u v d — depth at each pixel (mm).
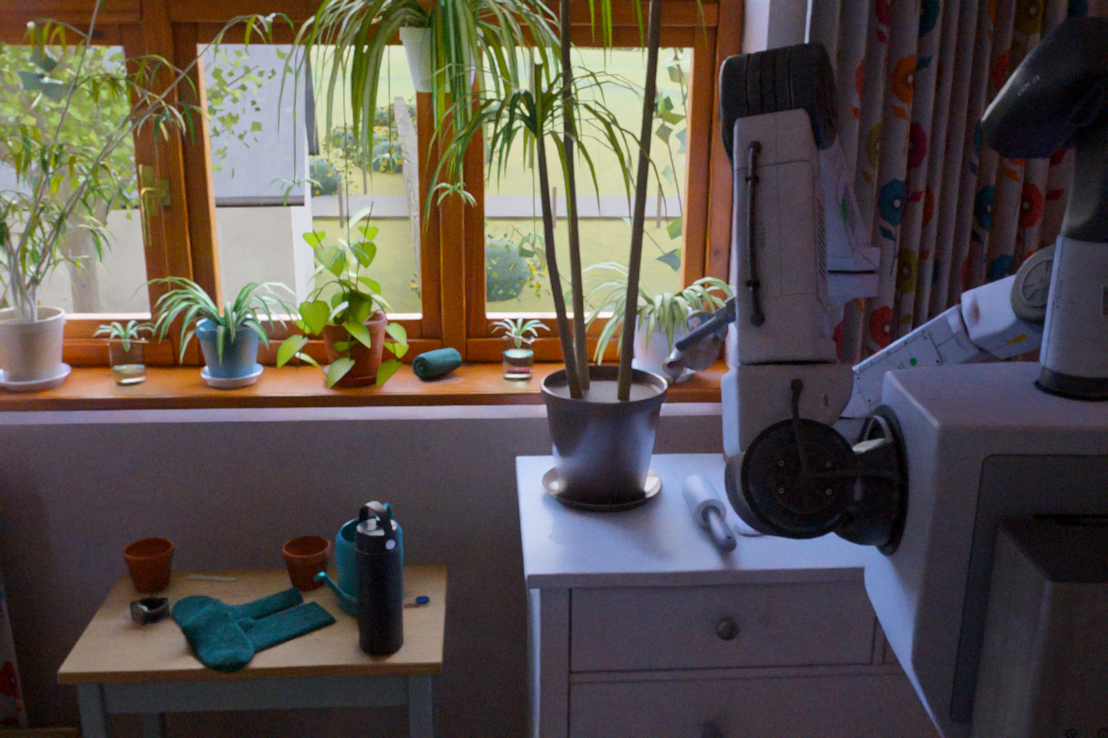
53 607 2189
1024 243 2010
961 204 1999
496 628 2267
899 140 1936
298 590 1941
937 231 2022
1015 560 840
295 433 2116
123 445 2101
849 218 1294
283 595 1924
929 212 1983
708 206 2239
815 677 1693
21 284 2071
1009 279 1377
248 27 1929
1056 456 882
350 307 2086
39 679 2233
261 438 2115
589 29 2132
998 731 869
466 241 2237
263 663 1753
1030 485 889
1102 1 1978
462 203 2195
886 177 1978
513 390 2121
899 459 960
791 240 1005
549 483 1885
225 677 1744
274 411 2157
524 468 1979
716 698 1691
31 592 2177
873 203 1950
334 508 2167
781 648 1673
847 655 1684
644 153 1621
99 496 2128
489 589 2240
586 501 1811
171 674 1736
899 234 1967
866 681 1700
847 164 1944
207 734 2295
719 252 2257
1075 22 874
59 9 2044
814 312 986
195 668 1738
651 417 1778
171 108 1971
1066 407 921
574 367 1792
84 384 2132
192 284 2110
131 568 1947
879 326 2036
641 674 1669
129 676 1732
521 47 1908
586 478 1792
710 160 2215
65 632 2207
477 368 2256
